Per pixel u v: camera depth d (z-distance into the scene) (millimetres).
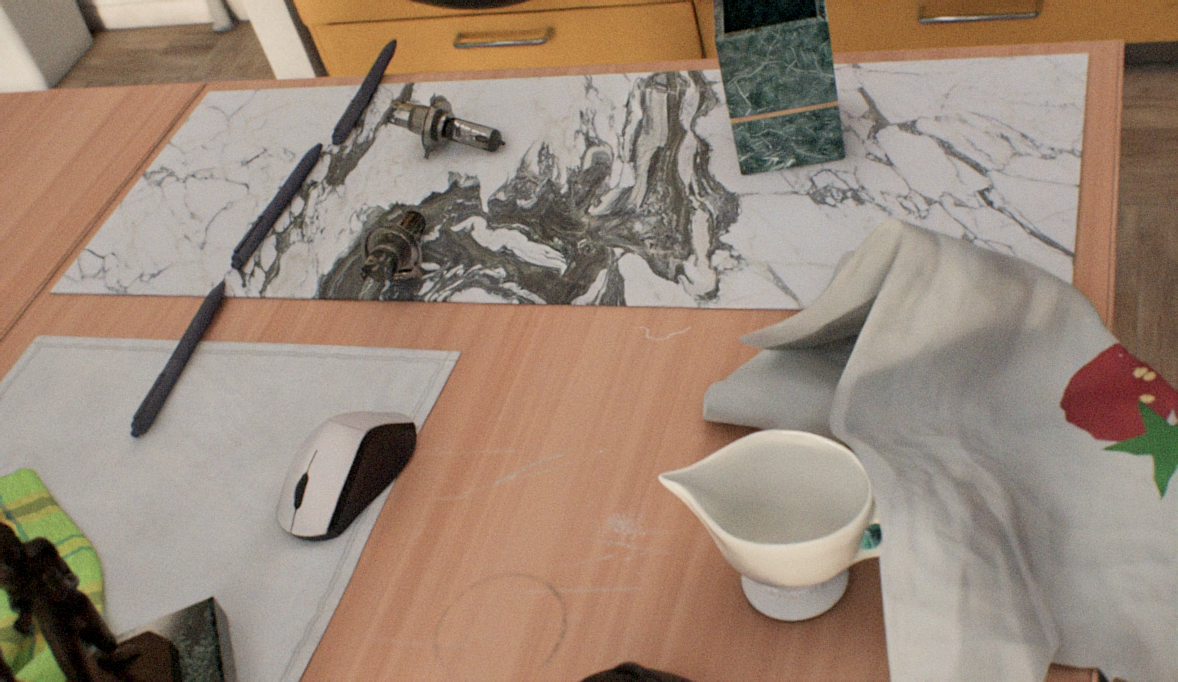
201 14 3100
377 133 1063
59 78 3069
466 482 772
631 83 1027
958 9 2183
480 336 861
